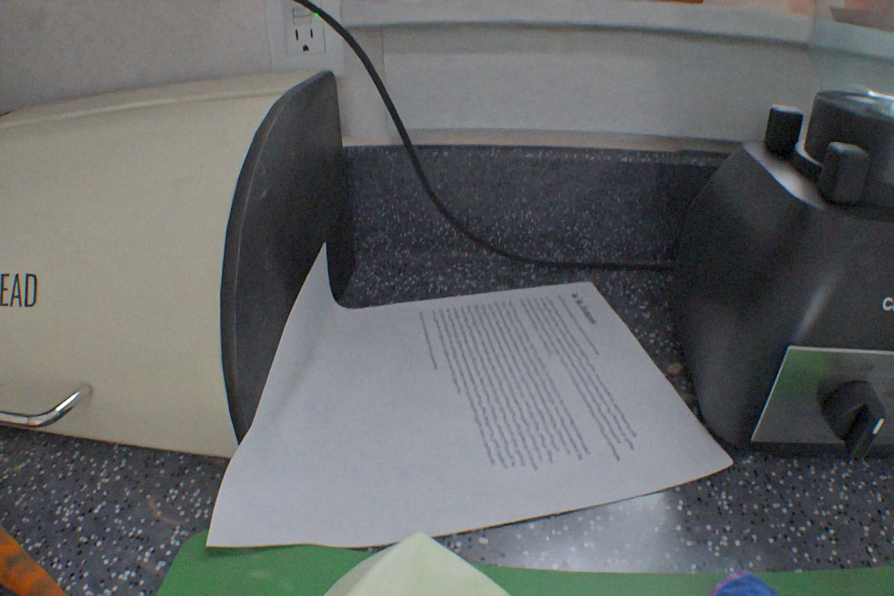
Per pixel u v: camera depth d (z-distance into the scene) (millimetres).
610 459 296
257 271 287
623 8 354
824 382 243
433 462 300
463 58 410
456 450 307
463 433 318
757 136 412
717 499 268
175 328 273
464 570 174
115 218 283
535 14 364
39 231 287
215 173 285
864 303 226
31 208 293
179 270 272
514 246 493
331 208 412
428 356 382
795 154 278
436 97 430
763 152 303
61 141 324
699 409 326
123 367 281
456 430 320
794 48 368
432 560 170
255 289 285
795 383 246
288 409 329
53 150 317
